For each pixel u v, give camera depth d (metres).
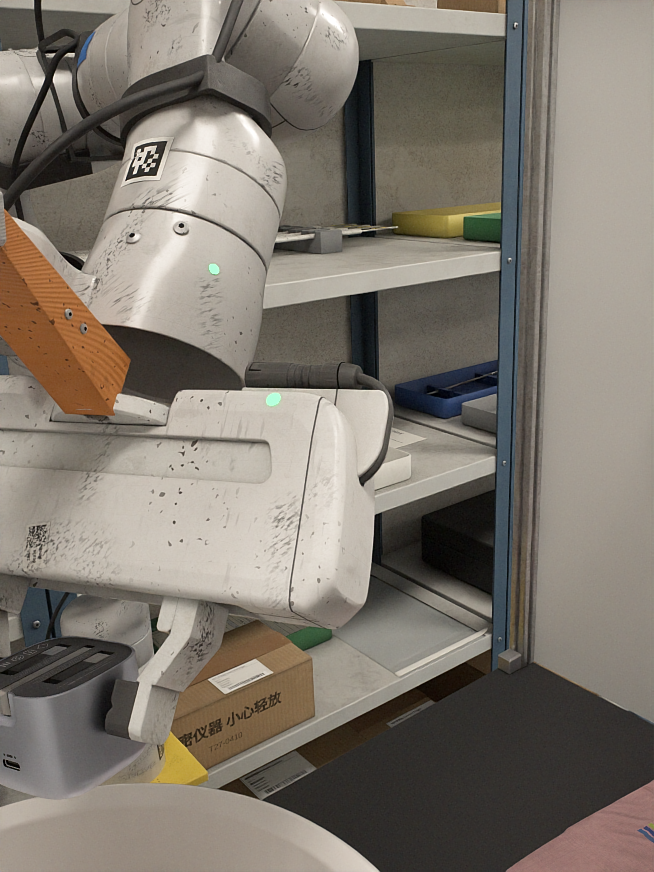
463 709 0.902
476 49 1.644
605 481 0.851
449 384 2.128
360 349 1.975
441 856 0.718
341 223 1.885
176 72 0.350
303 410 0.298
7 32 1.180
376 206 1.933
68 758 0.286
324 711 1.571
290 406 0.300
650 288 0.769
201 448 0.310
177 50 0.357
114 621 0.901
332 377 0.313
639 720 0.875
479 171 2.097
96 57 0.478
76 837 0.415
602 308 0.811
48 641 0.332
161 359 0.392
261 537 0.285
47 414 0.339
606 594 0.880
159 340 0.394
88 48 0.492
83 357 0.297
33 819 0.408
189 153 0.345
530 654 0.971
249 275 0.348
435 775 0.810
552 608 0.940
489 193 2.133
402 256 1.542
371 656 1.732
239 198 0.348
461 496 2.318
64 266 0.319
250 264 0.350
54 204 1.509
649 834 0.729
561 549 0.913
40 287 0.276
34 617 1.172
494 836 0.737
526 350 0.871
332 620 0.287
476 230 1.718
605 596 0.881
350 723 1.891
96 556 0.306
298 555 0.277
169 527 0.299
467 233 1.738
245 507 0.292
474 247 1.630
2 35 1.208
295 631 1.778
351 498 0.289
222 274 0.335
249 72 0.387
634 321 0.788
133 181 0.347
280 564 0.278
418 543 2.211
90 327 0.300
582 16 0.763
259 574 0.280
